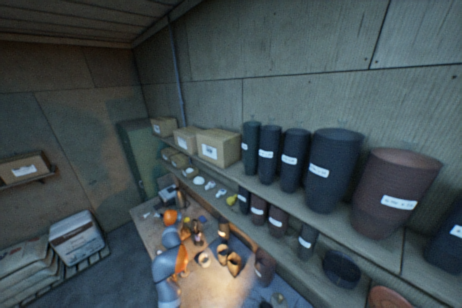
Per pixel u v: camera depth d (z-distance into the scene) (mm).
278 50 793
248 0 827
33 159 1768
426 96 502
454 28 432
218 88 1205
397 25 501
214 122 1376
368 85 592
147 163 2174
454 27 432
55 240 1999
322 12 625
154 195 2391
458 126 476
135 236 2725
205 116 1449
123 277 2151
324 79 688
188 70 1423
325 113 725
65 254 2111
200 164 1826
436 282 466
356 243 585
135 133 1961
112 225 2837
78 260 2243
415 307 688
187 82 1496
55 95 1922
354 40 583
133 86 2434
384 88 564
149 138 2094
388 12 506
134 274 2178
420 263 514
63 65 1895
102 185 2545
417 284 474
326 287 770
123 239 2685
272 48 812
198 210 2065
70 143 2140
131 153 2166
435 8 444
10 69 1657
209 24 1074
